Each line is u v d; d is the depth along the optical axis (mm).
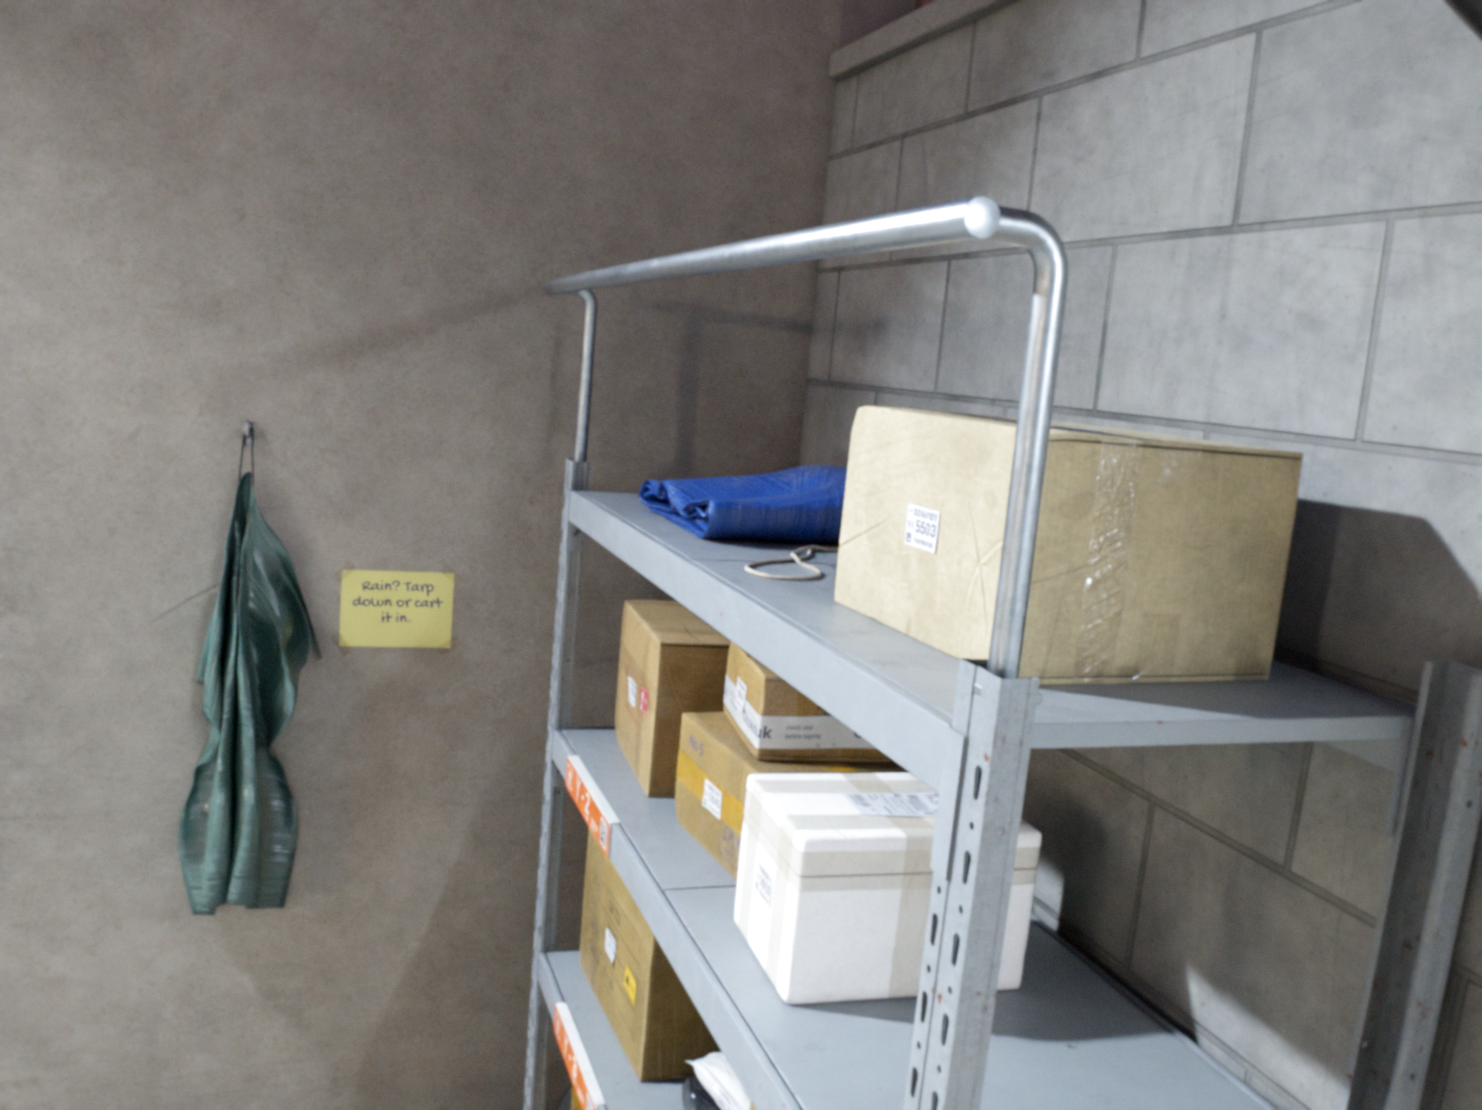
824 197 2525
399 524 2365
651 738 1994
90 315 2130
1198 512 1111
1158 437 1237
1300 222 1298
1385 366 1188
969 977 899
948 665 1125
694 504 1866
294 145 2189
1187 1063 1330
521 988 2610
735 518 1742
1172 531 1103
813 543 1846
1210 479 1110
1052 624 1072
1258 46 1362
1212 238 1428
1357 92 1227
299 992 2457
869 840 1376
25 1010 2290
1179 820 1449
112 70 2074
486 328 2354
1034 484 865
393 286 2286
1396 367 1176
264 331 2227
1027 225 829
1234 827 1362
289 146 2187
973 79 1965
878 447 1303
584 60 2326
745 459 2568
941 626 1180
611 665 2551
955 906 909
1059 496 1052
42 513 2159
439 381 2343
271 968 2430
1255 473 1129
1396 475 1172
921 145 2129
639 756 2072
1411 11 1164
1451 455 1114
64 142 2070
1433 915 1053
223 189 2164
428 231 2289
